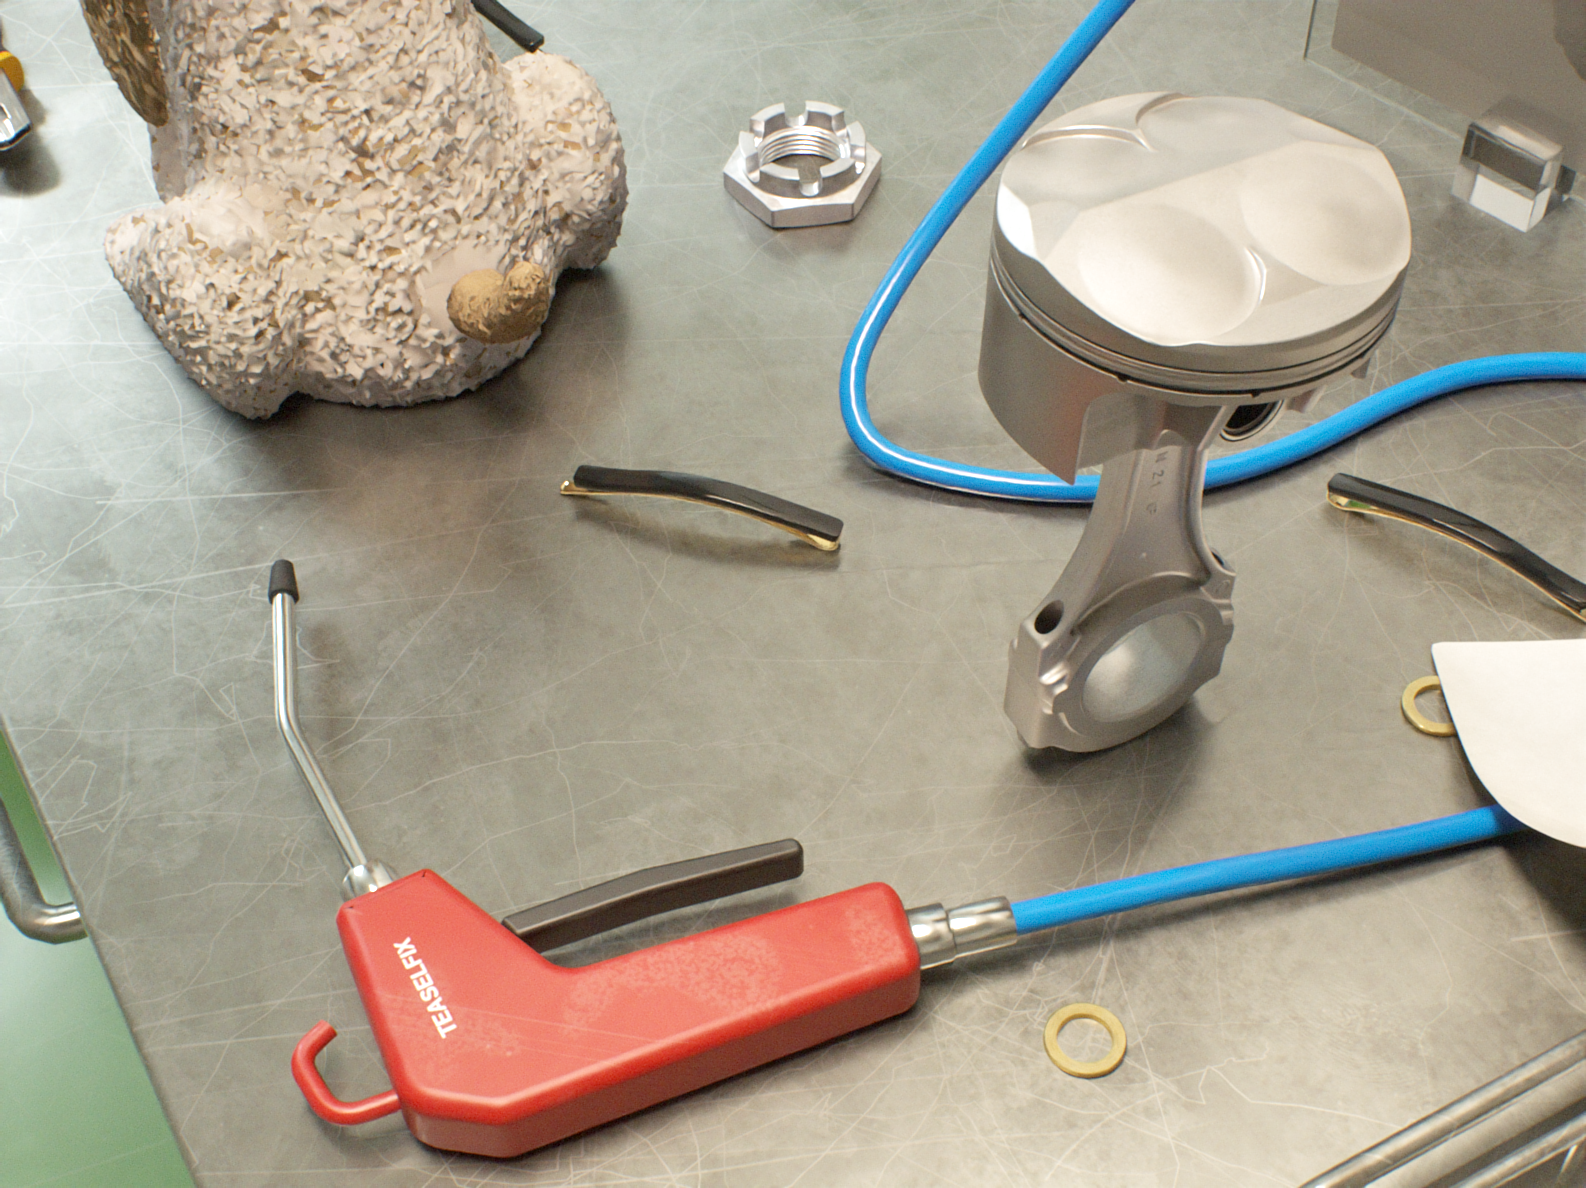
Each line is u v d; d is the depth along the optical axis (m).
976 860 0.613
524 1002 0.559
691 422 0.720
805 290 0.760
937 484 0.698
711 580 0.678
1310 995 0.585
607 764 0.634
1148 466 0.569
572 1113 0.550
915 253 0.711
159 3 0.700
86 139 0.814
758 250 0.773
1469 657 0.655
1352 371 0.554
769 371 0.735
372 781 0.631
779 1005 0.559
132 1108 1.561
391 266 0.690
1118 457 0.564
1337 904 0.603
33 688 0.653
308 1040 0.563
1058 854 0.614
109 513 0.697
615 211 0.744
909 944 0.570
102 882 0.610
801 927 0.572
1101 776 0.630
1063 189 0.515
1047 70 0.694
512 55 0.844
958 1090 0.569
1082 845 0.616
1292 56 0.840
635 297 0.758
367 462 0.710
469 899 0.580
